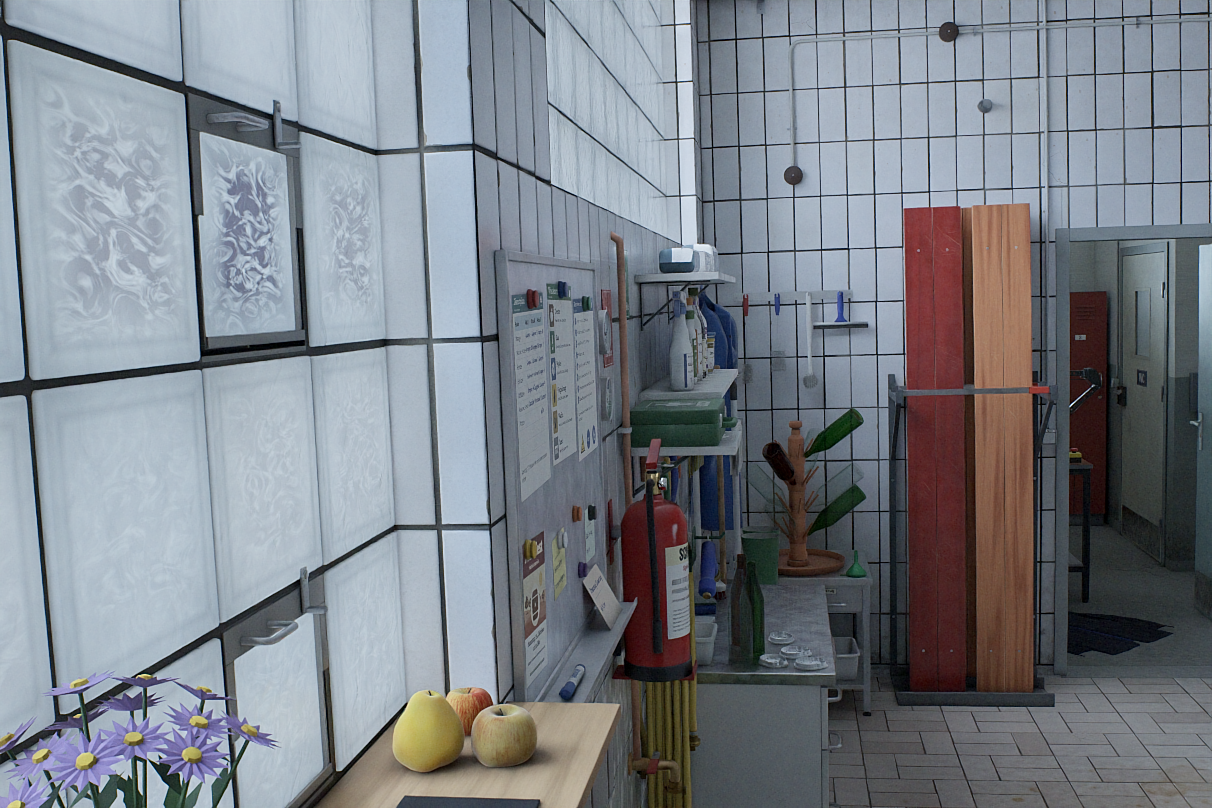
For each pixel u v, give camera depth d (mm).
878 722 4989
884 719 5021
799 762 3092
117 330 920
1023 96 5259
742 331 5570
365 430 1465
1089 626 6226
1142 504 7947
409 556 1577
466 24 1492
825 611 3657
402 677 1578
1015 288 5130
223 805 1072
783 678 3072
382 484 1522
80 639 861
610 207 3521
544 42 1963
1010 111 5275
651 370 3392
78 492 864
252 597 1146
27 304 815
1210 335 6161
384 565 1519
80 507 866
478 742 1372
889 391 5384
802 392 5554
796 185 5462
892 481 5476
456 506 1559
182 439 1017
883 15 5321
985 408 5180
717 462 4407
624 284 2663
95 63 904
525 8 1820
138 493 945
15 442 795
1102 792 4184
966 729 4862
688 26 5097
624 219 2885
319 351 1339
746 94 5456
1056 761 4486
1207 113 5138
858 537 5580
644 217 4347
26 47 809
